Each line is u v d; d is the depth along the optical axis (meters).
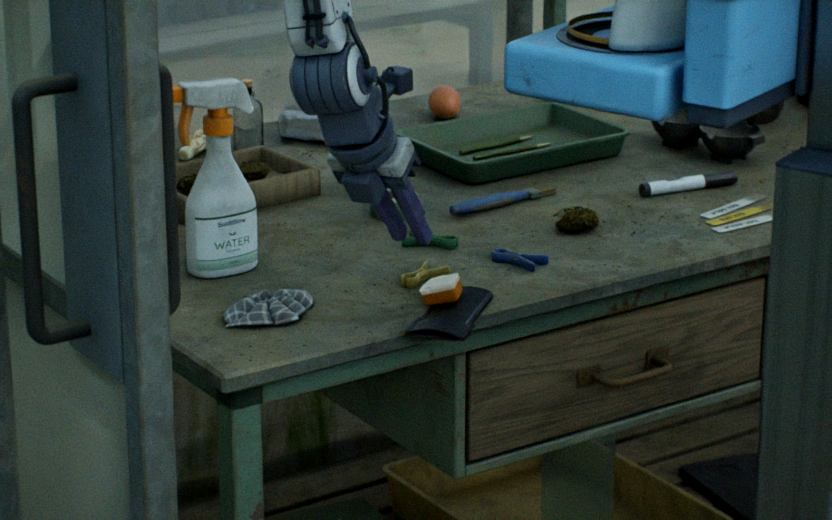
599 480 3.049
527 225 2.527
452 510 2.993
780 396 1.948
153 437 1.691
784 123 2.940
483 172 2.665
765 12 1.829
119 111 1.604
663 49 1.871
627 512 2.988
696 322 2.487
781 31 1.862
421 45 3.179
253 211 2.356
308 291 2.316
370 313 2.254
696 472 3.088
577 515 2.979
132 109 1.596
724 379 2.542
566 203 2.606
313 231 2.506
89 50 1.625
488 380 2.330
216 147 2.318
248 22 2.997
